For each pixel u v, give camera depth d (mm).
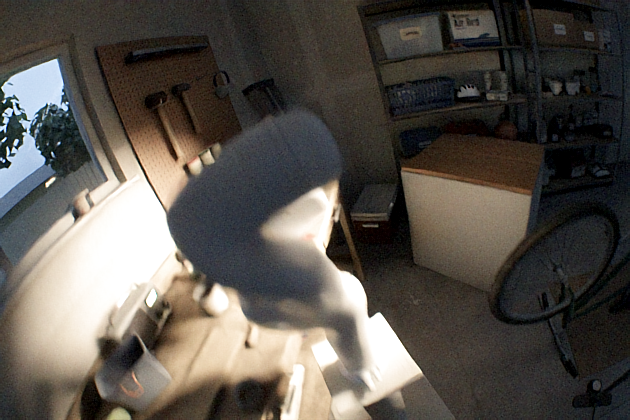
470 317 1341
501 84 1670
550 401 712
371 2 1419
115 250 724
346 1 1723
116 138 762
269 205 206
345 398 510
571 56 1468
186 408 438
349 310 403
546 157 1975
